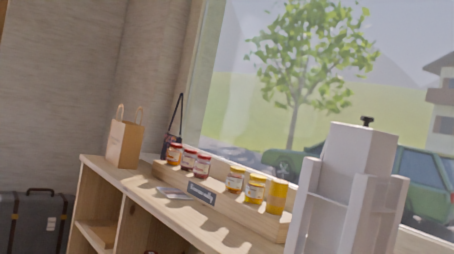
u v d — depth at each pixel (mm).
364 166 868
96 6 2664
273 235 1194
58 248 2479
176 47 2348
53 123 2623
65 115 2661
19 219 2326
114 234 1852
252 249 1101
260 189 1340
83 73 2687
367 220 844
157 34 2353
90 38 2676
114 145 1904
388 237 922
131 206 1579
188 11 2356
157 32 2356
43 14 2477
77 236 2046
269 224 1213
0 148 2455
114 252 1573
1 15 2390
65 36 2578
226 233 1198
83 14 2622
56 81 2591
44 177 2644
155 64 2323
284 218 1238
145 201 1387
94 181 2053
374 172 891
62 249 2496
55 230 2454
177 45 2349
